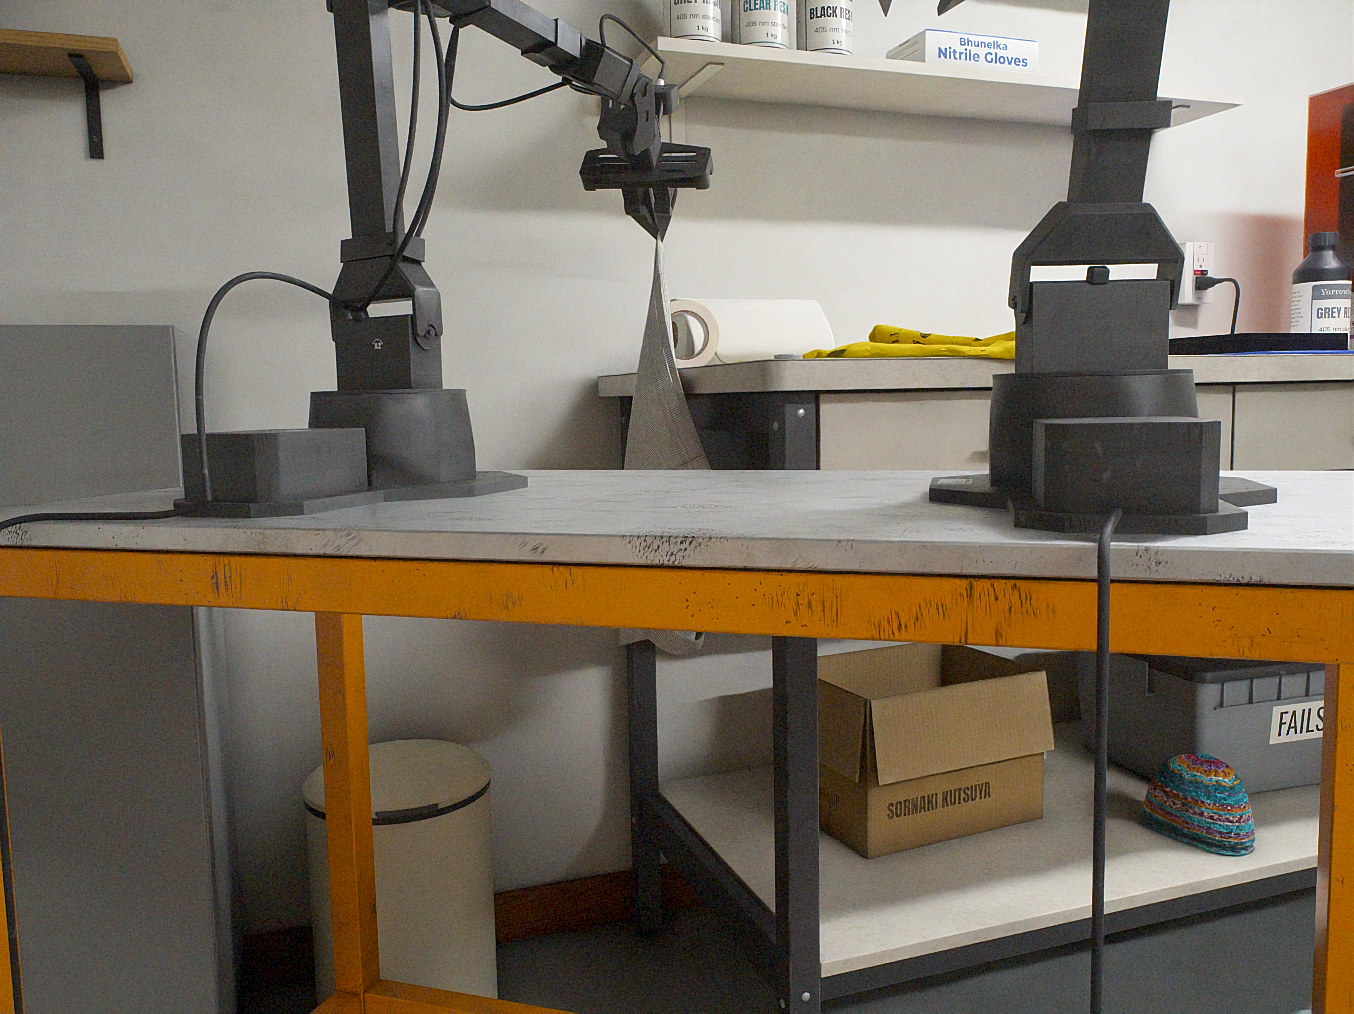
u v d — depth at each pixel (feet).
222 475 2.260
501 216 5.240
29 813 3.502
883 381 3.579
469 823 4.553
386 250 2.689
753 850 4.764
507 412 5.333
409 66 5.037
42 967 3.554
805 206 5.782
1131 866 4.523
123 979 3.642
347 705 3.766
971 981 5.082
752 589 1.757
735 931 4.318
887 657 5.509
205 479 2.188
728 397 4.092
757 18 5.122
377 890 4.367
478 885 4.623
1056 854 4.656
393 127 2.720
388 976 4.404
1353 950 2.831
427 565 1.946
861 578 1.699
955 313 6.156
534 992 5.068
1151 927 5.554
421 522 2.066
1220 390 4.201
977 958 4.071
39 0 4.515
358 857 3.837
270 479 2.240
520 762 5.510
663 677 5.738
